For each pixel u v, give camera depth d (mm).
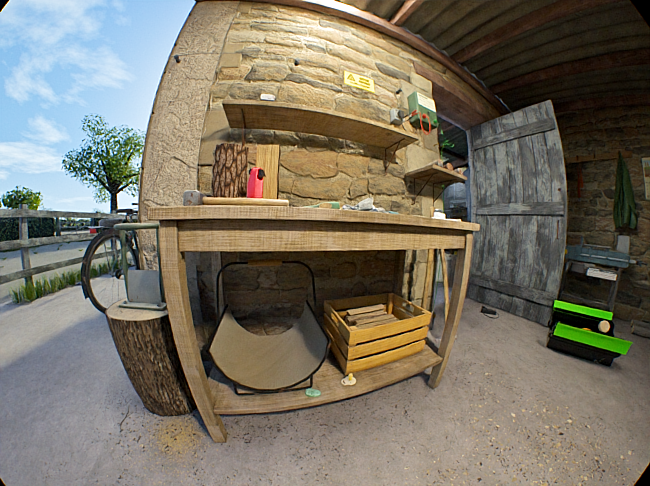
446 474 276
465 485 214
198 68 664
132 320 411
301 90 849
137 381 408
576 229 1050
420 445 412
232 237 392
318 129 833
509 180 1270
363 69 943
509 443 281
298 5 717
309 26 799
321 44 846
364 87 881
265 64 766
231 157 538
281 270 938
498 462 236
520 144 1081
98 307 807
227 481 282
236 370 526
